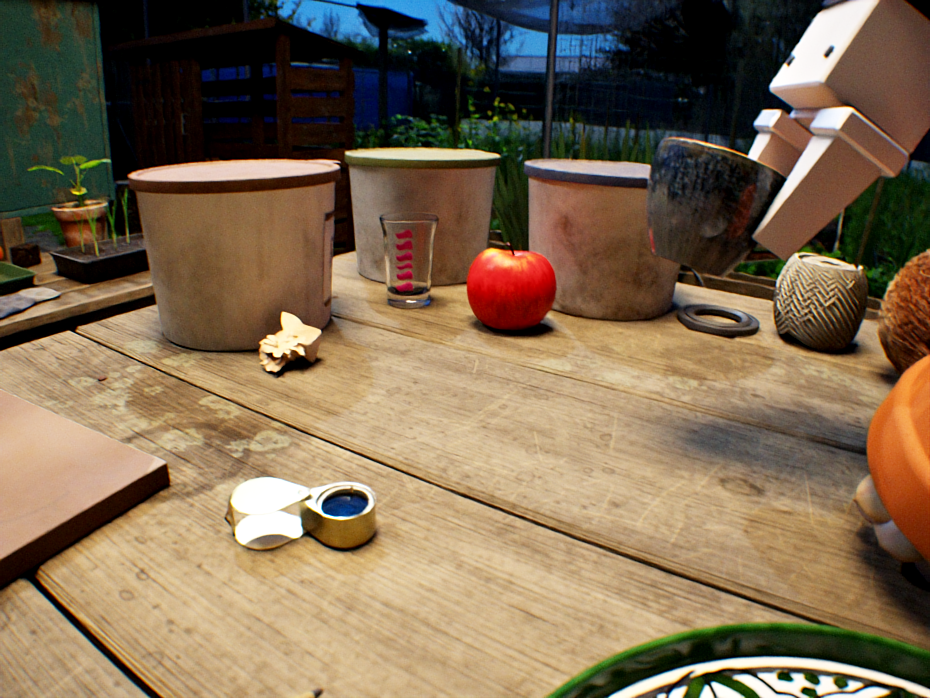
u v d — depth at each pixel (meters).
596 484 0.294
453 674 0.189
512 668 0.192
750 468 0.310
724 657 0.182
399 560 0.240
